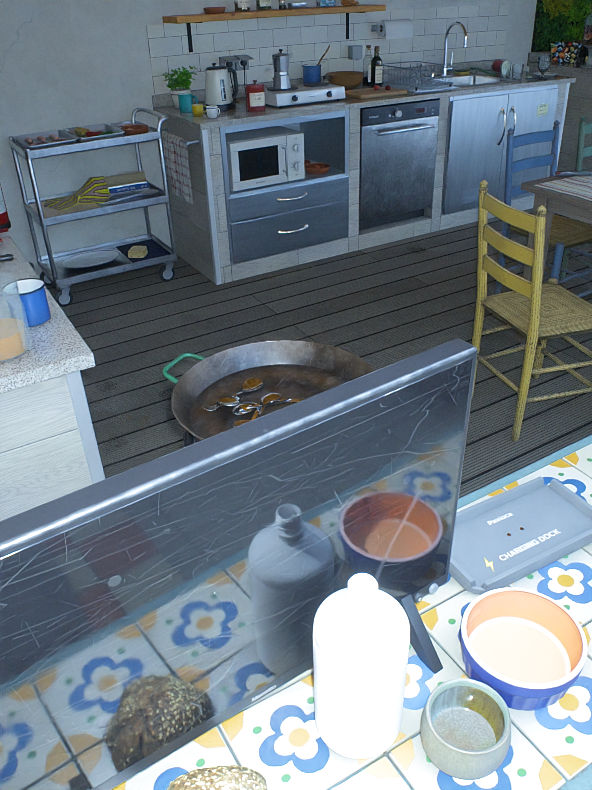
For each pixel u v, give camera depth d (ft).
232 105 12.209
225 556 1.896
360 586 2.061
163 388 9.643
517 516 3.223
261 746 2.336
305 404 1.912
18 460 4.461
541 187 9.046
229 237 12.454
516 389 8.053
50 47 11.401
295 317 11.485
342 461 2.013
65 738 1.840
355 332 10.949
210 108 11.423
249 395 4.536
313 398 1.937
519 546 3.055
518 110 14.583
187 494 1.712
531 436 8.378
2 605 1.528
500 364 9.919
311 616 2.277
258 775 2.177
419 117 13.367
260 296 12.278
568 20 16.847
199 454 1.728
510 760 2.257
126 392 9.610
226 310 11.815
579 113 16.215
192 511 1.747
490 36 15.973
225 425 4.243
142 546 1.699
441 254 13.820
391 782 2.214
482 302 8.397
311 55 13.892
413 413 2.114
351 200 13.489
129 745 2.016
